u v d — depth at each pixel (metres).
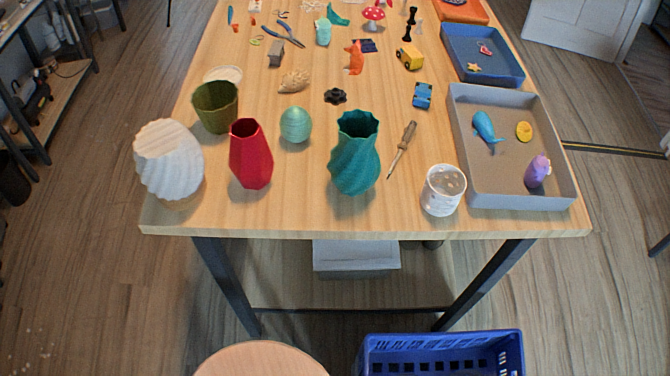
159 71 2.259
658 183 1.783
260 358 0.750
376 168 0.607
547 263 1.536
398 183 0.665
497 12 2.720
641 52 2.657
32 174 1.732
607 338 1.316
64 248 1.583
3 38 1.263
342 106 0.767
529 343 1.345
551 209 0.621
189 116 0.758
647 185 1.774
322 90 0.794
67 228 1.642
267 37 0.907
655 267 1.482
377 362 0.994
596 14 2.154
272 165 0.631
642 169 1.841
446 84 0.811
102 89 2.195
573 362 1.278
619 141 1.962
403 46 0.828
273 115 0.754
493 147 0.708
